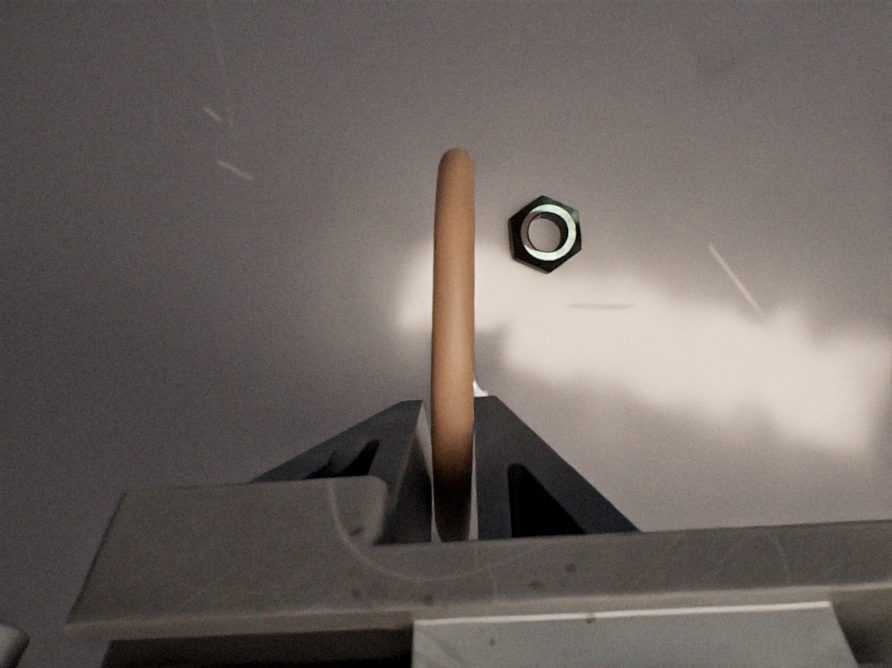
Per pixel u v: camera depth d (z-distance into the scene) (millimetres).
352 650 73
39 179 431
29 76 429
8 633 73
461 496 124
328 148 427
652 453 430
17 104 430
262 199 429
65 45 428
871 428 427
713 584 64
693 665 61
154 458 436
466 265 113
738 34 420
